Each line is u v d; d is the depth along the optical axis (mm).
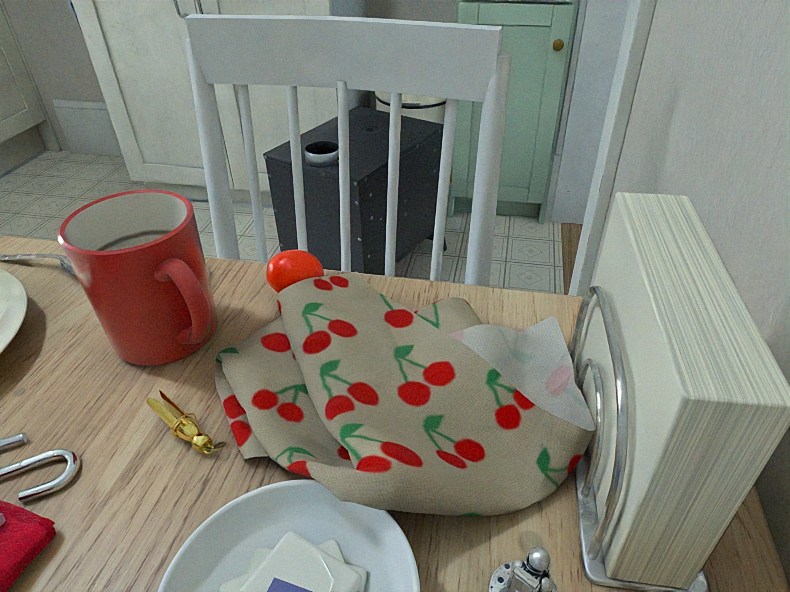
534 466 302
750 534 282
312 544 254
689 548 238
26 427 345
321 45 661
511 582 237
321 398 329
